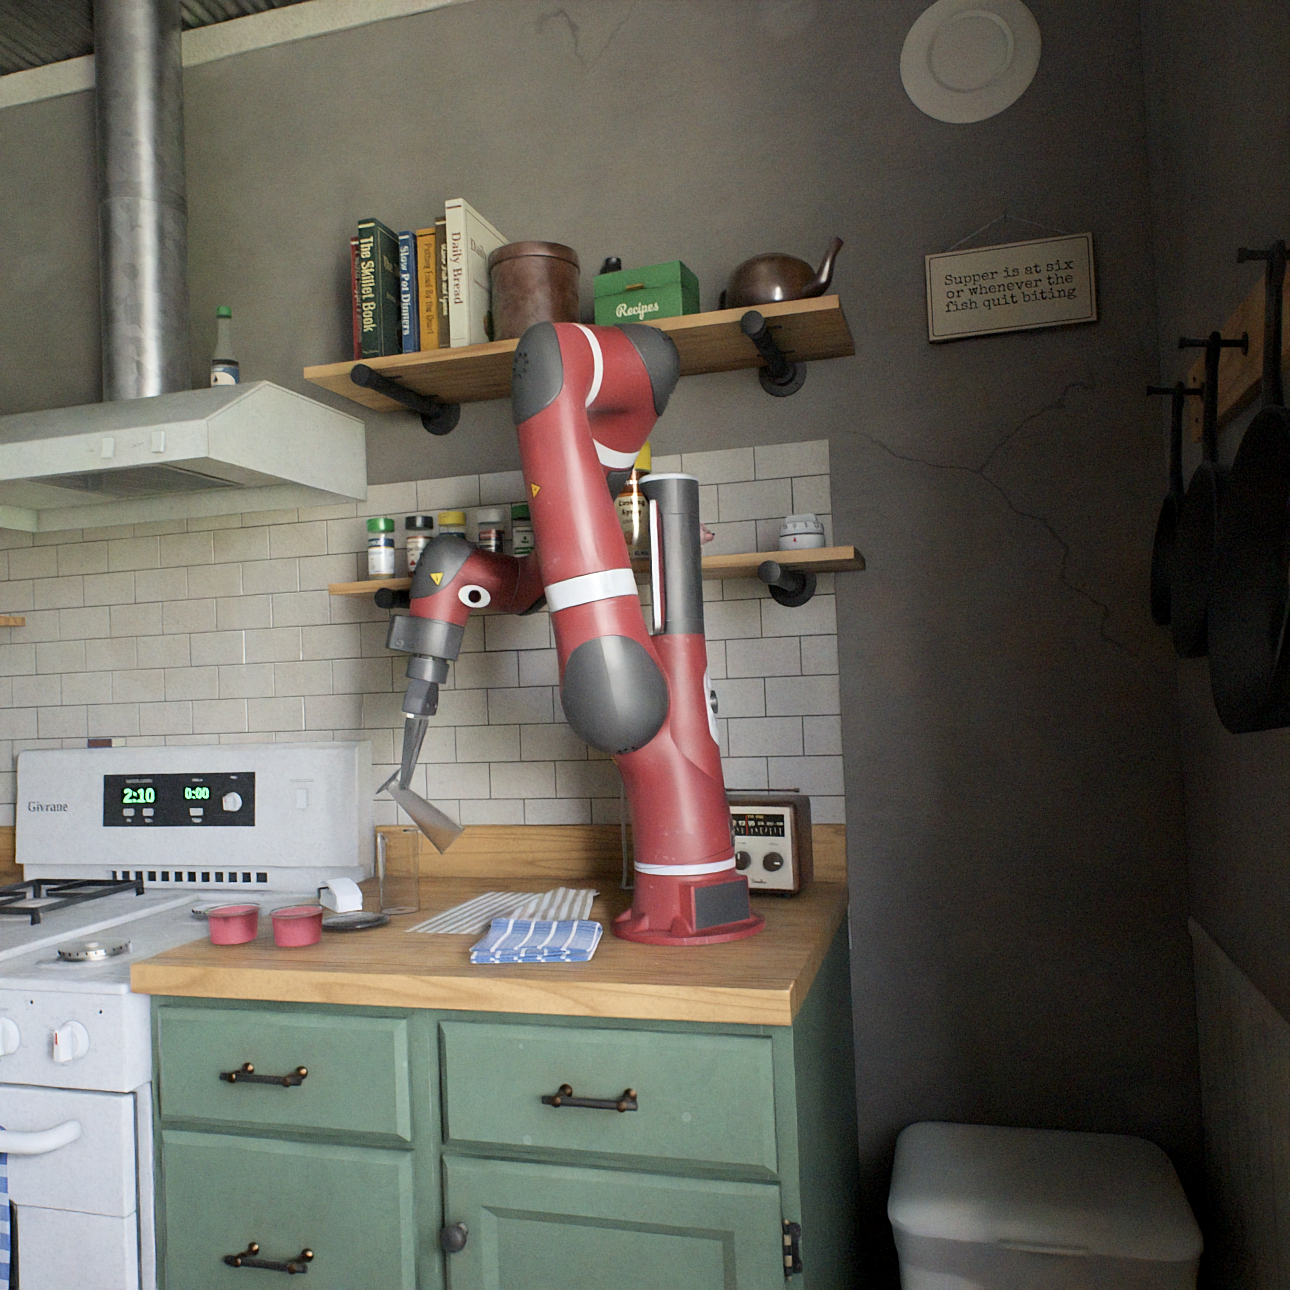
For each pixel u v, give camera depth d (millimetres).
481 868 1913
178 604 2133
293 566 2061
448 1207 1268
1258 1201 1300
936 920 1723
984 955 1702
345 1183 1306
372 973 1291
